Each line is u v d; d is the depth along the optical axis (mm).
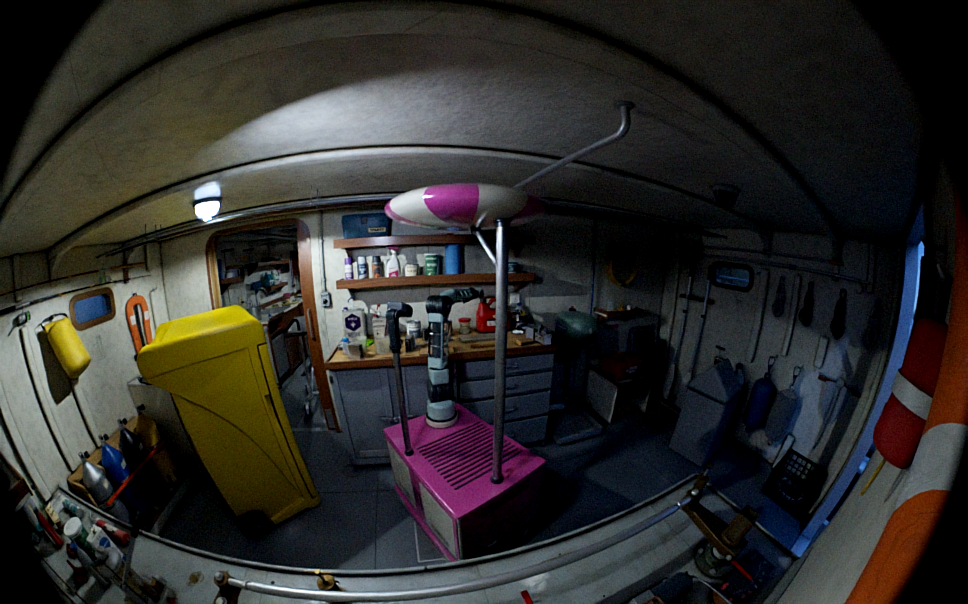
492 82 468
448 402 1510
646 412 2580
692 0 137
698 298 2320
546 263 2397
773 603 250
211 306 1751
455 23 258
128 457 765
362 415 1748
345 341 1725
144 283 1290
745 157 557
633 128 610
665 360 2820
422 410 1843
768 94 245
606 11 219
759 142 413
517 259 2325
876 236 497
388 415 1786
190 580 370
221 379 1006
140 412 990
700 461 1676
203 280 1681
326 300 1989
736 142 451
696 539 673
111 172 281
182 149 417
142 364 655
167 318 1605
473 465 1210
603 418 2536
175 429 1246
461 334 2196
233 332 1036
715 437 1614
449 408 1502
